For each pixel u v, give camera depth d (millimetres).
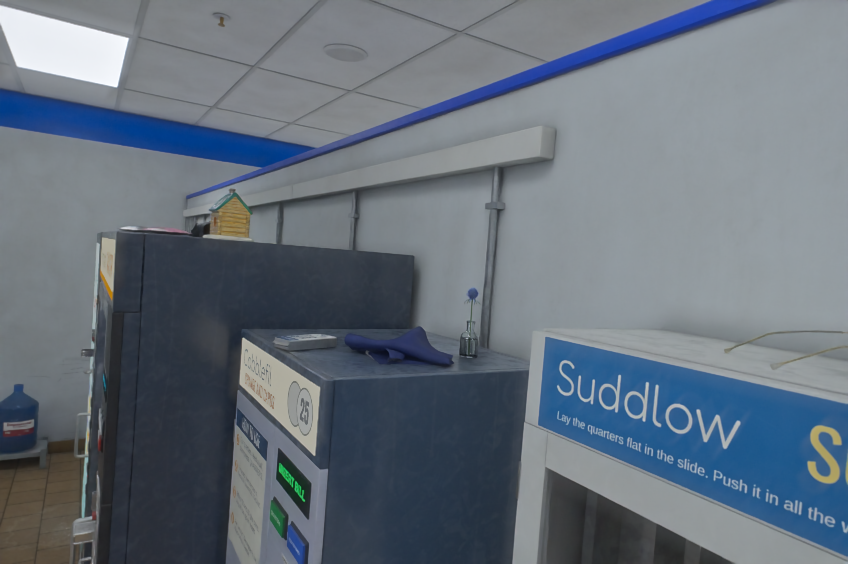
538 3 2207
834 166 689
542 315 1106
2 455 4205
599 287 988
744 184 780
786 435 470
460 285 1350
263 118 4502
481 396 935
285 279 1304
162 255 1165
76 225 4596
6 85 4176
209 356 1230
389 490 856
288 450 910
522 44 2618
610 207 975
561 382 687
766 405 484
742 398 501
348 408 808
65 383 4647
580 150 1040
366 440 828
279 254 1292
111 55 3252
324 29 2627
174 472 1212
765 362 585
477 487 947
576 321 1030
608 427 624
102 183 4667
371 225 1784
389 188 1689
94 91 4123
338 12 2431
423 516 893
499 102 1252
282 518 896
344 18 2487
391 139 1691
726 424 512
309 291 1337
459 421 915
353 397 811
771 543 478
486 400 942
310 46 2857
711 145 823
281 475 926
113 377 1136
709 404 526
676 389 556
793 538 464
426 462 888
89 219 4639
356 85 3444
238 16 2563
